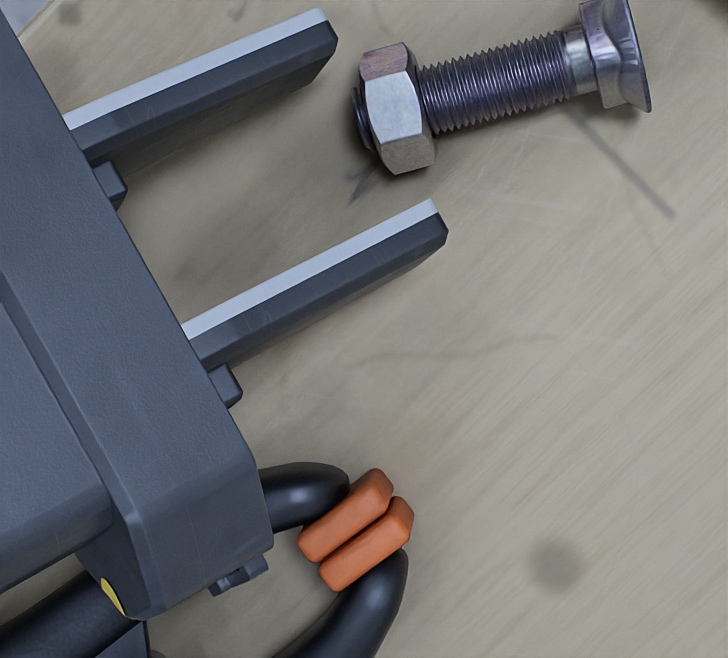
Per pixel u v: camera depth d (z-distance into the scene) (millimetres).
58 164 303
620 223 374
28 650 369
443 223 342
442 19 373
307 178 378
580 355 377
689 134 371
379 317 379
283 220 379
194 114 330
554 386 378
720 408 376
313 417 382
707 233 373
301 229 379
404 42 374
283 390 382
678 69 370
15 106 303
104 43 379
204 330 316
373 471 376
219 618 388
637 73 346
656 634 381
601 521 380
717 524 378
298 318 325
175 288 382
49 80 380
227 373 325
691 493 378
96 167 326
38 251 299
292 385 382
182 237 381
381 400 381
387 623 364
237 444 301
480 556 382
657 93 371
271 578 386
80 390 296
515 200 375
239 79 333
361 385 381
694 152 371
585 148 373
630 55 345
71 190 303
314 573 385
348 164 377
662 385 376
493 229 376
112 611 367
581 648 382
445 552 383
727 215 372
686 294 374
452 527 382
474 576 383
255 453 384
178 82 328
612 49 347
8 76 304
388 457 382
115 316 300
